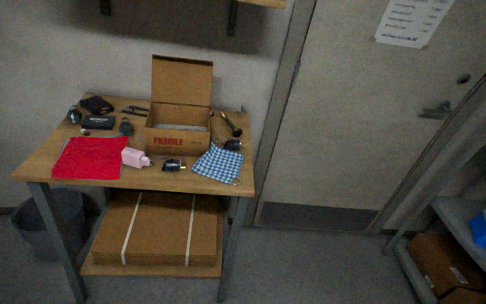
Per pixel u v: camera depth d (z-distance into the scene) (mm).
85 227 1435
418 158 1453
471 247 1226
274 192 1558
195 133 887
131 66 1074
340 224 1769
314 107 1227
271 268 1542
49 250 1328
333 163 1441
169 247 1213
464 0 998
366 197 1620
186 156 940
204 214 1373
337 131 1315
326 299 1463
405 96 1215
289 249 1652
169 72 950
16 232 1481
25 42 1011
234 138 1062
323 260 1635
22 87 1110
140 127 1017
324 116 1259
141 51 1041
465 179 1560
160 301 1323
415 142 1379
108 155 871
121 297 1310
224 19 985
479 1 1006
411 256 1599
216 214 1385
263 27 1008
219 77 1118
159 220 1306
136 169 858
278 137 1320
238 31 1013
